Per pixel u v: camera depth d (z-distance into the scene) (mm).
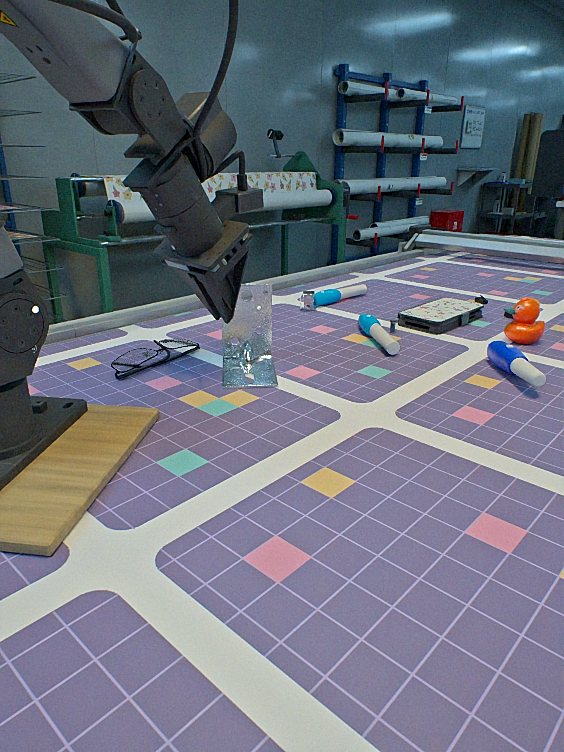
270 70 3711
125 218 2585
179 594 331
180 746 246
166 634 303
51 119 2757
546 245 1358
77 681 276
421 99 4574
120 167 3097
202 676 279
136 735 250
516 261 1418
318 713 261
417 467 469
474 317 896
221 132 584
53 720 257
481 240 1416
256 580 343
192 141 564
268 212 4047
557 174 5159
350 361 713
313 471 462
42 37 409
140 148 540
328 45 4052
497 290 1104
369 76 4450
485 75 5907
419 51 4908
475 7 5403
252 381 647
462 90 5635
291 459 480
